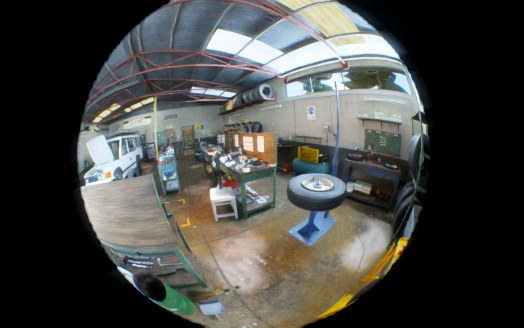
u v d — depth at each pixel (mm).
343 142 2882
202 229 1924
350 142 2698
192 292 653
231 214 2214
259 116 5904
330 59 2346
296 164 3882
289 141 4615
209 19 1337
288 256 1340
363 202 2101
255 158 2813
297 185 1561
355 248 1079
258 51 2764
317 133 3572
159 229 589
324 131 3258
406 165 1244
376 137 1990
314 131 3654
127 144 3253
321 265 1045
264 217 2295
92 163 2470
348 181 2777
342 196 1243
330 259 1091
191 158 7681
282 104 4569
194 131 9172
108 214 345
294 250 1431
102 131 3822
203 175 4663
